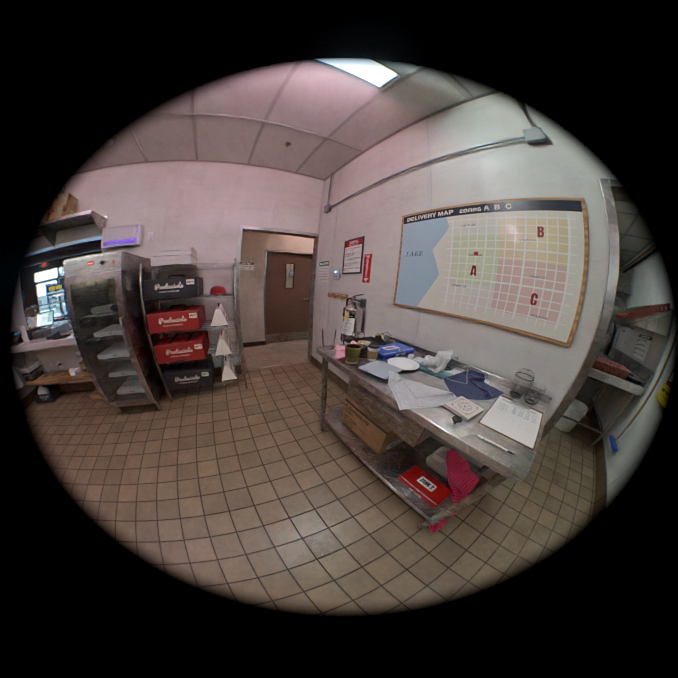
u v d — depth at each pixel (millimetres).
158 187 972
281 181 1659
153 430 1037
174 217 1255
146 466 689
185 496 606
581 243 355
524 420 479
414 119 635
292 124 767
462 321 959
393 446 1050
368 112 622
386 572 319
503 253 679
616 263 249
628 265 782
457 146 589
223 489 753
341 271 1897
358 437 1148
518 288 662
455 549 391
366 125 793
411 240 1123
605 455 491
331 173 1704
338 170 1627
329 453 1216
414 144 802
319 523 639
